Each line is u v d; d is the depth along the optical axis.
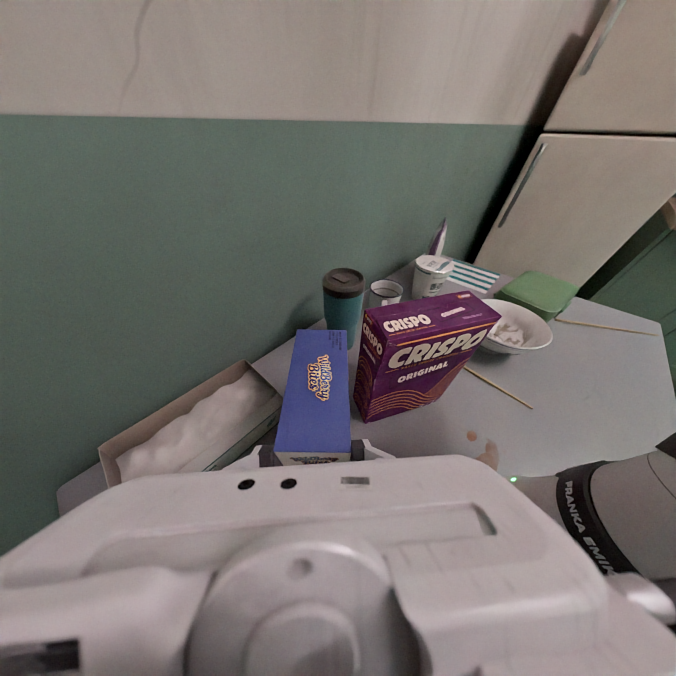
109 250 0.228
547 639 0.054
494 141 0.831
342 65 0.302
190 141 0.230
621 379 0.451
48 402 0.256
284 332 0.506
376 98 0.367
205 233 0.284
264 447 0.159
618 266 1.145
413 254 0.824
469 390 0.428
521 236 1.180
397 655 0.060
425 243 0.855
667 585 0.069
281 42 0.244
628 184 0.877
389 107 0.396
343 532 0.064
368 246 0.576
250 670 0.054
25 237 0.187
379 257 0.648
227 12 0.205
